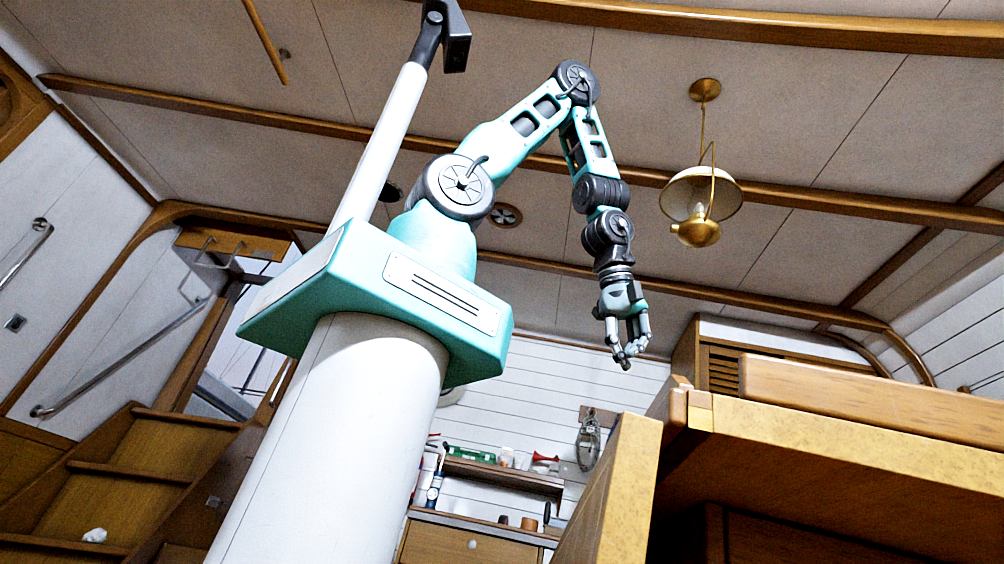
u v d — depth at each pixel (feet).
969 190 6.287
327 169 8.101
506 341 2.353
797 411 1.193
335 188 8.463
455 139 7.032
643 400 10.533
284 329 2.389
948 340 7.695
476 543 8.034
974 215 6.367
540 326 11.156
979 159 5.945
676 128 6.216
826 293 8.329
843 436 1.167
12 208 7.529
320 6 5.827
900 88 5.413
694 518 1.733
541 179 7.353
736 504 1.620
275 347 2.610
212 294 11.362
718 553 1.582
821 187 6.589
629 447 1.149
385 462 1.884
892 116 5.670
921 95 5.444
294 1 5.849
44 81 7.603
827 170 6.362
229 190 9.092
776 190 6.586
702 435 1.197
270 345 2.598
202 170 8.762
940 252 7.121
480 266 9.601
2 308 7.634
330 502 1.754
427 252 2.339
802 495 1.401
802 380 1.229
